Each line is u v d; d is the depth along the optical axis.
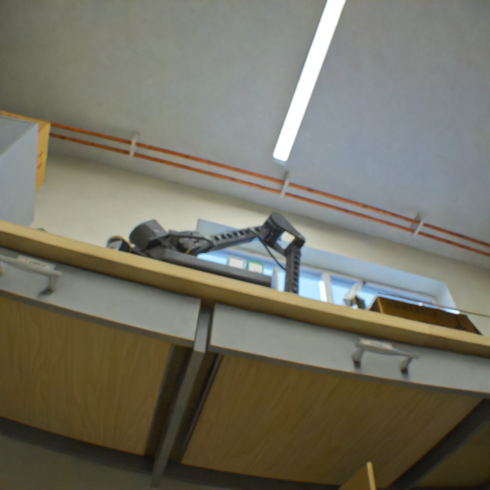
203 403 0.827
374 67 1.998
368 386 0.770
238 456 0.931
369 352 0.767
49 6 1.845
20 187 1.545
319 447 0.900
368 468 0.592
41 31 1.917
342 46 1.949
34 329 0.716
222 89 2.097
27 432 1.039
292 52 1.979
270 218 1.348
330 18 1.817
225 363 0.740
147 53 1.996
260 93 2.103
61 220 1.871
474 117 2.105
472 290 2.397
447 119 2.124
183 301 0.743
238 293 0.758
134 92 2.111
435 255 2.598
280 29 1.917
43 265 0.707
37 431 1.052
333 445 0.895
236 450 0.914
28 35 1.925
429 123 2.145
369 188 2.380
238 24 1.910
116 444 0.928
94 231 1.878
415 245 2.585
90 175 2.223
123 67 2.036
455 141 2.191
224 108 2.153
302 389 0.777
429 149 2.228
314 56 1.924
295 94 2.059
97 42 1.960
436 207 2.429
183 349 0.846
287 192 2.338
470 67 1.954
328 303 0.798
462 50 1.909
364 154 2.267
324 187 2.388
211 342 0.688
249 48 1.976
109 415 0.857
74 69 2.037
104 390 0.805
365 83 2.048
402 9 1.823
